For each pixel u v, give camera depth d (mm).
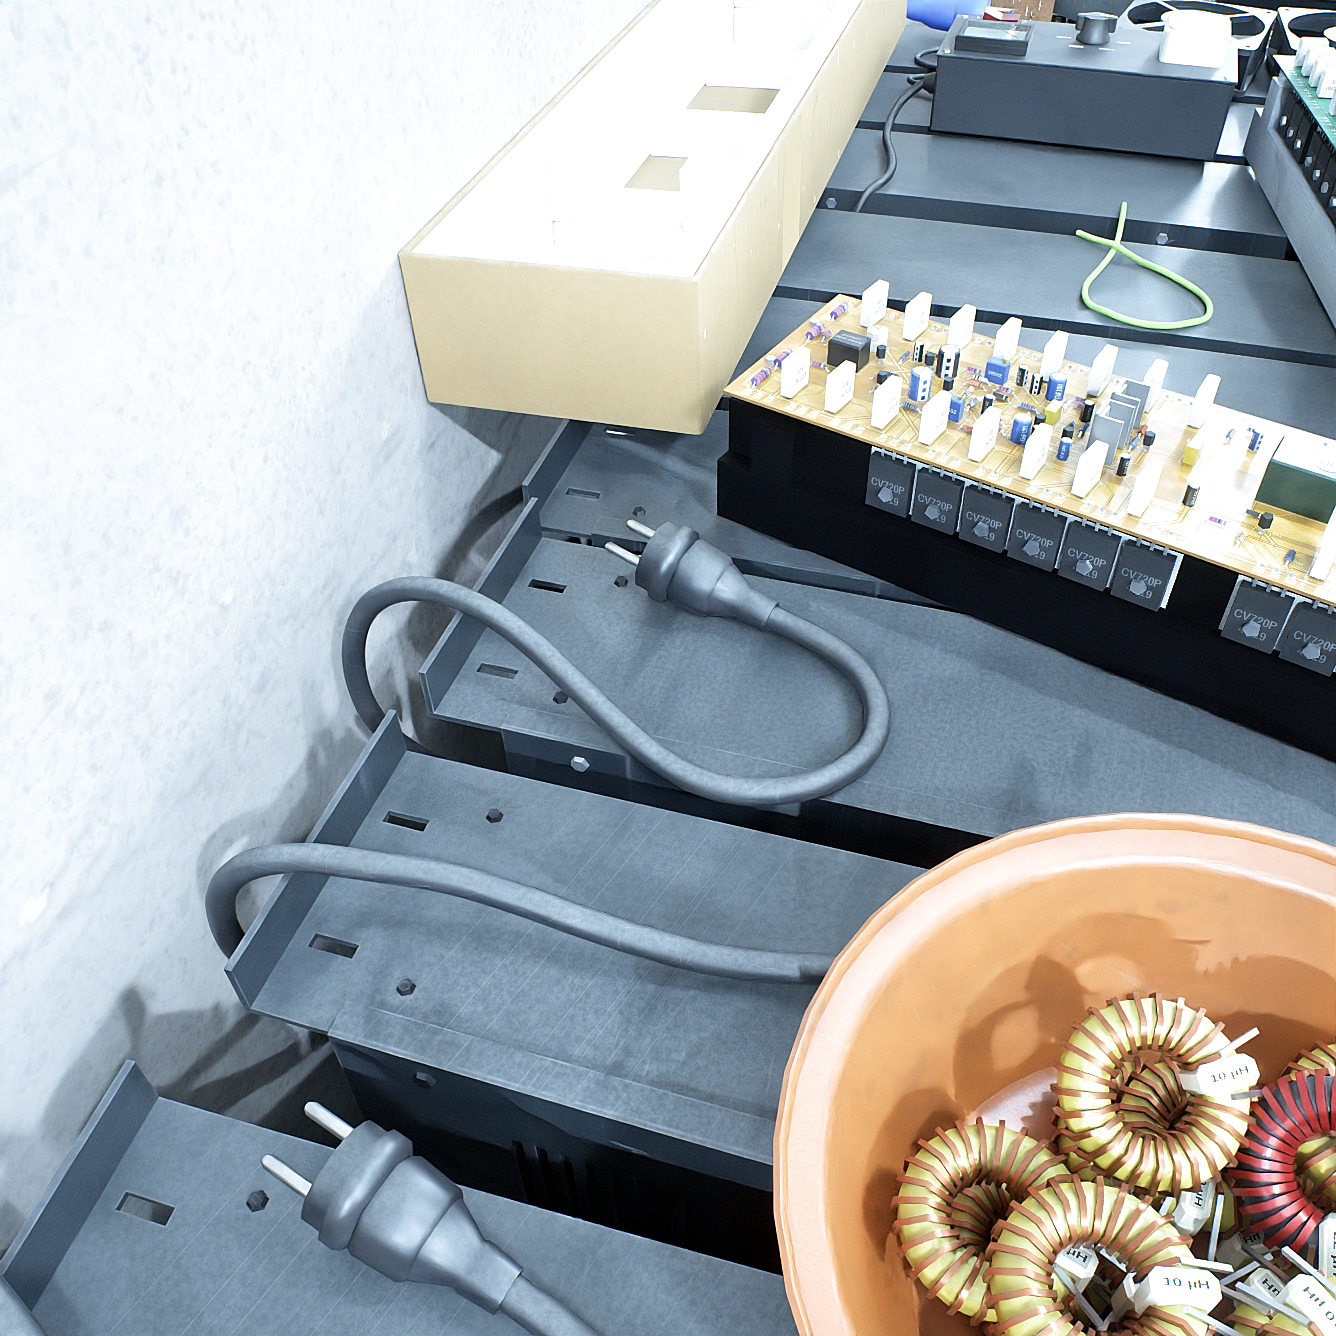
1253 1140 329
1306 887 373
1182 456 537
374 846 494
